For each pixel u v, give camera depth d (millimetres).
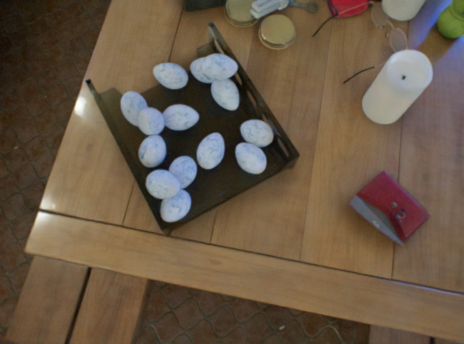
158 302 1363
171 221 653
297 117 763
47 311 927
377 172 729
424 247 687
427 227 698
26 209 1461
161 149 689
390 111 713
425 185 722
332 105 771
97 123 756
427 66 662
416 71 681
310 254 682
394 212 693
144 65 796
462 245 689
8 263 1400
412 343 912
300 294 661
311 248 685
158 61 799
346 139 749
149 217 700
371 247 686
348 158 737
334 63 801
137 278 952
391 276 673
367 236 692
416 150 743
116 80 785
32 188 1486
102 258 677
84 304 933
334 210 706
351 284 667
